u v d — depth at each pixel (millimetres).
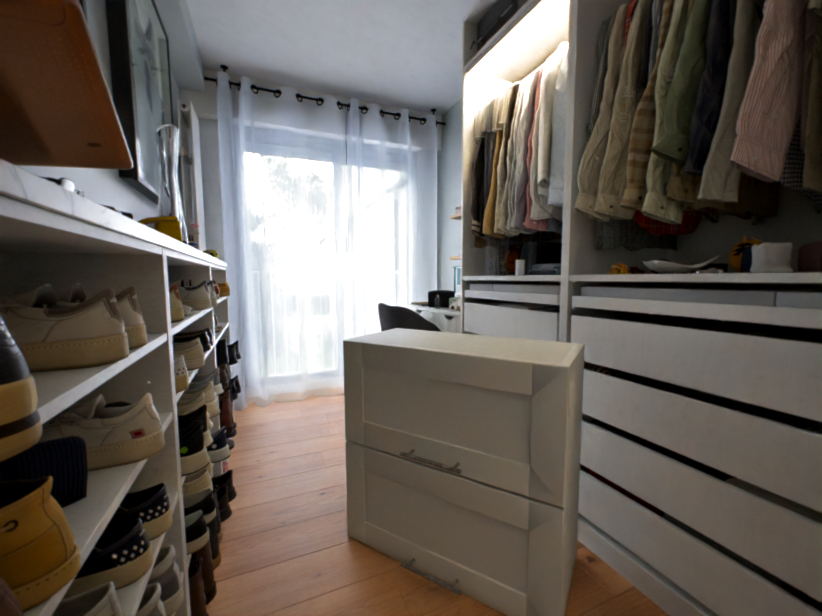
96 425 529
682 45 947
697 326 1052
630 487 1126
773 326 1079
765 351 810
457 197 3123
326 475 1770
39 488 318
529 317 1516
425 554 1165
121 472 527
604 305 1184
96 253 696
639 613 1037
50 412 331
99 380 433
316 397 2926
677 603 1009
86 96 291
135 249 607
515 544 1004
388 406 1205
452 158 3174
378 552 1273
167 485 777
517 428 974
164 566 686
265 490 1648
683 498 983
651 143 1060
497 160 1763
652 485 1061
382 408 1219
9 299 430
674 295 1003
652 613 1037
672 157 979
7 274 648
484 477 1031
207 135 2668
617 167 1155
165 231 915
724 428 888
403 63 2505
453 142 3147
